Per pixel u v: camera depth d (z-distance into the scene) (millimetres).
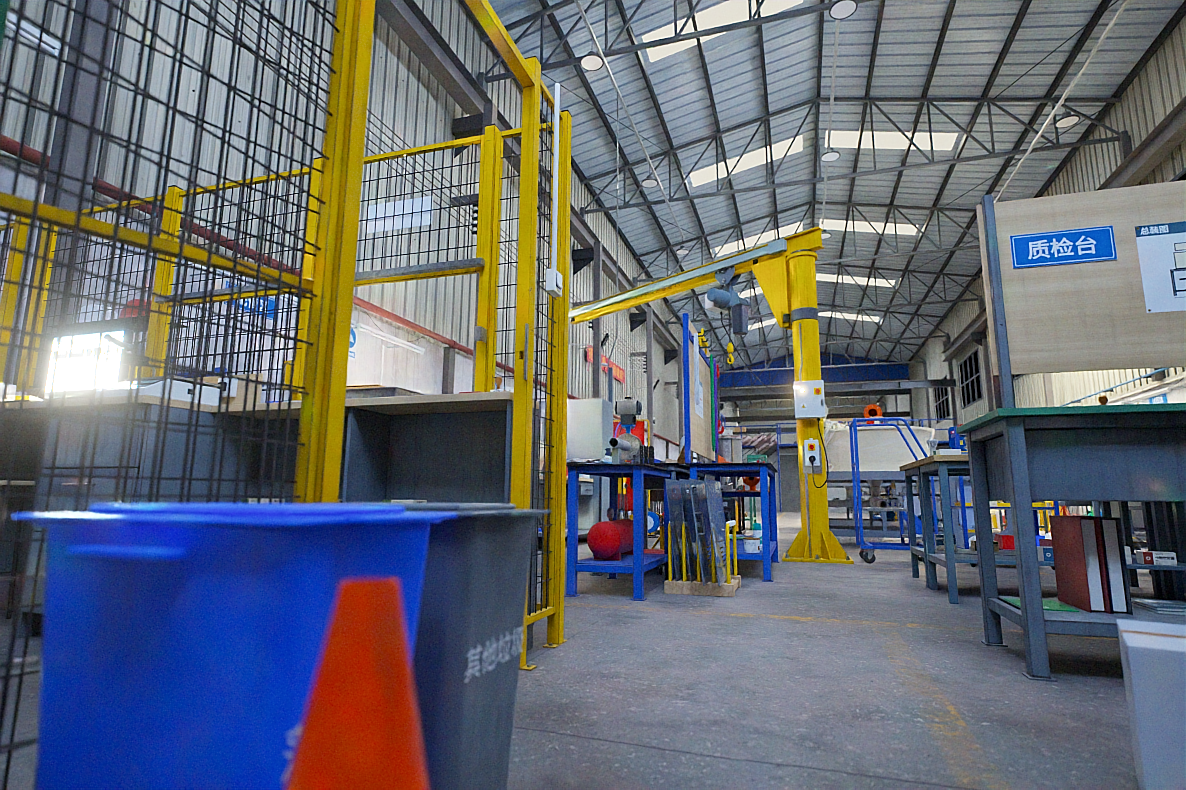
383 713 419
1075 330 2084
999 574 4753
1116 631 1918
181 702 559
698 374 4746
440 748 820
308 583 571
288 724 552
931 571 3917
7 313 3684
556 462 2440
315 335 1252
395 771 413
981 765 1315
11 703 1659
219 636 553
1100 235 2103
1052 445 2090
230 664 547
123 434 888
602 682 1887
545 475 2487
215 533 567
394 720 423
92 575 608
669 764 1308
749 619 2896
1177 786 1035
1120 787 1218
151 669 573
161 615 576
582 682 1886
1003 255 2186
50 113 816
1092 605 2120
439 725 822
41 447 791
